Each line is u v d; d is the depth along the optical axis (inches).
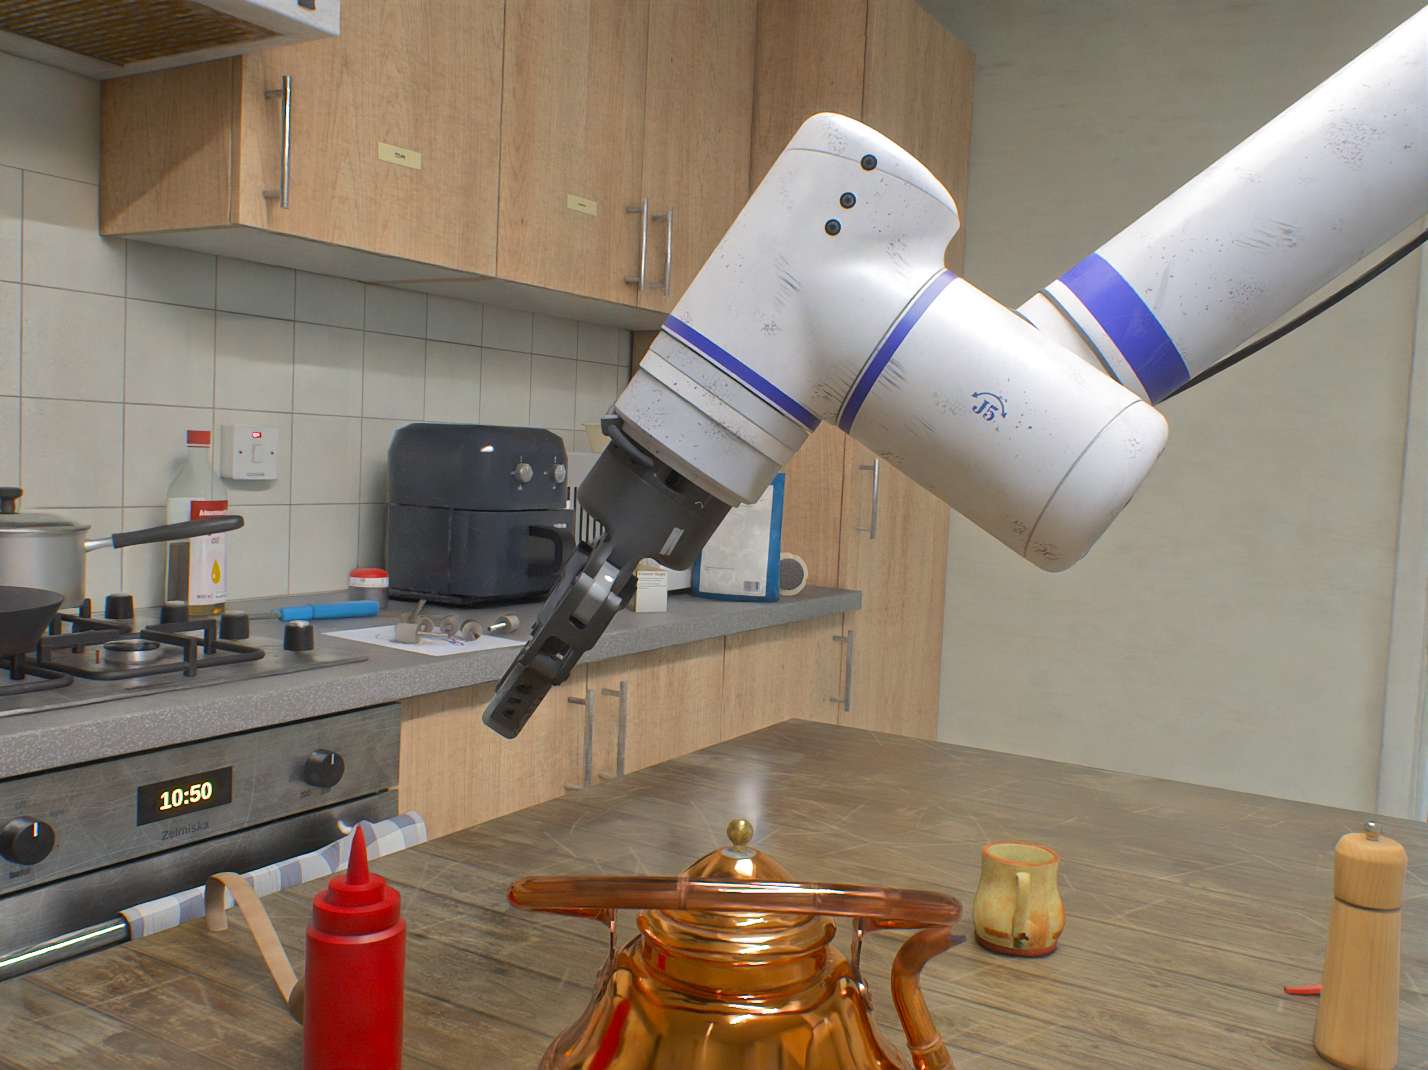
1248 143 29.19
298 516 84.05
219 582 73.81
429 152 75.63
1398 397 103.89
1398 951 36.54
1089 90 115.92
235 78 64.46
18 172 66.67
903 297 24.71
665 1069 26.06
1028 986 41.43
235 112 64.55
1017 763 72.20
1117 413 24.23
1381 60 28.03
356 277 84.39
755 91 107.05
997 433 24.22
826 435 104.69
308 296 83.44
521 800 70.36
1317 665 107.69
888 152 24.71
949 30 122.60
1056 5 117.21
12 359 67.12
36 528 58.72
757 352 25.08
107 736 46.93
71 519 61.28
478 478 79.98
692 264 100.94
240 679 54.93
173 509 73.90
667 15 95.51
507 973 40.60
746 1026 26.11
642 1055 26.39
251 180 65.11
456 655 63.87
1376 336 104.57
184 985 38.66
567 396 107.48
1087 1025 38.74
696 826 57.34
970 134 120.74
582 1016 29.08
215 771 51.82
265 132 65.63
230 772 52.46
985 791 65.74
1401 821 63.60
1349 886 36.61
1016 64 119.33
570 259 87.75
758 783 65.27
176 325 75.28
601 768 76.67
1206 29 110.57
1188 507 112.67
